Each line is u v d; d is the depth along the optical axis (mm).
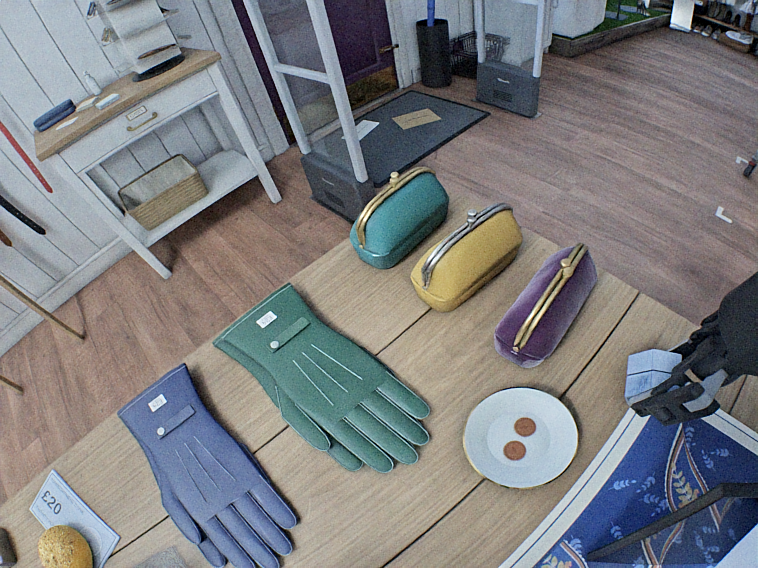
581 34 2344
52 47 969
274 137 1917
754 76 2105
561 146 1720
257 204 1770
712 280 1142
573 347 353
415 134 1927
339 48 1831
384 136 1955
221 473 315
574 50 2335
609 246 1316
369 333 401
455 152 1791
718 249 1215
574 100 1985
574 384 330
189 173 1618
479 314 395
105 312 1503
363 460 311
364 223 392
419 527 275
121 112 1037
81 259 1566
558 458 281
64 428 1166
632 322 356
